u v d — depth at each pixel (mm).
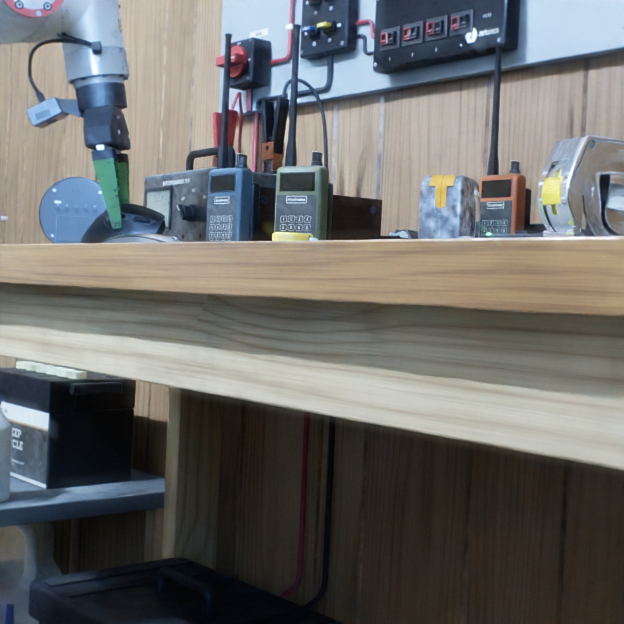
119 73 1287
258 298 811
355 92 1526
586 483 1228
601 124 1225
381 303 655
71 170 2257
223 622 1340
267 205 1197
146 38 2029
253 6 1725
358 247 671
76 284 968
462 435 646
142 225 1301
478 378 637
